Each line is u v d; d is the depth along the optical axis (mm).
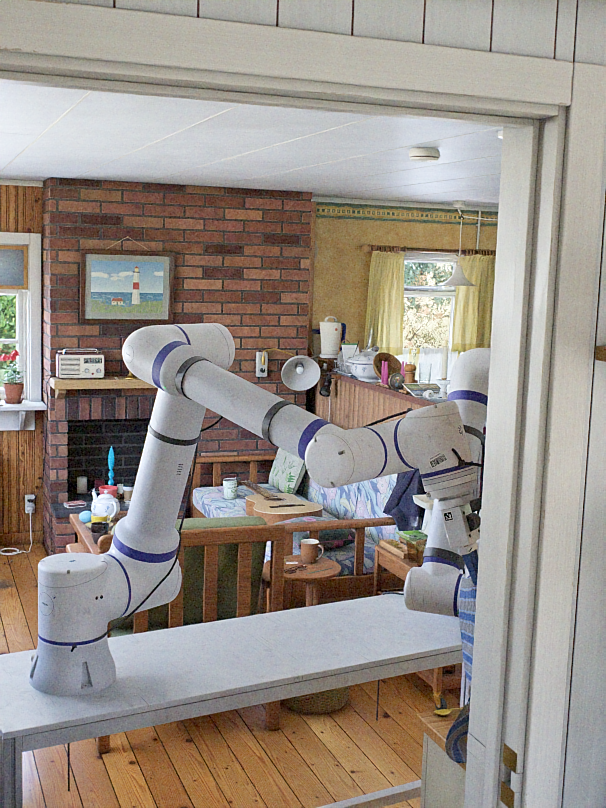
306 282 6338
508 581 1481
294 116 3000
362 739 3860
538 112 1343
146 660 2553
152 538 2446
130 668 2500
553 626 1452
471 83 1290
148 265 5956
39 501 6300
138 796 3398
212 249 6103
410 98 1277
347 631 2800
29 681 2394
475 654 1584
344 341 6484
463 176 4825
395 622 2883
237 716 4020
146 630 3676
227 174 5160
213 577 3737
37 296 6107
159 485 2398
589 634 1490
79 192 5795
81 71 1143
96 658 2373
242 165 4634
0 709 2252
